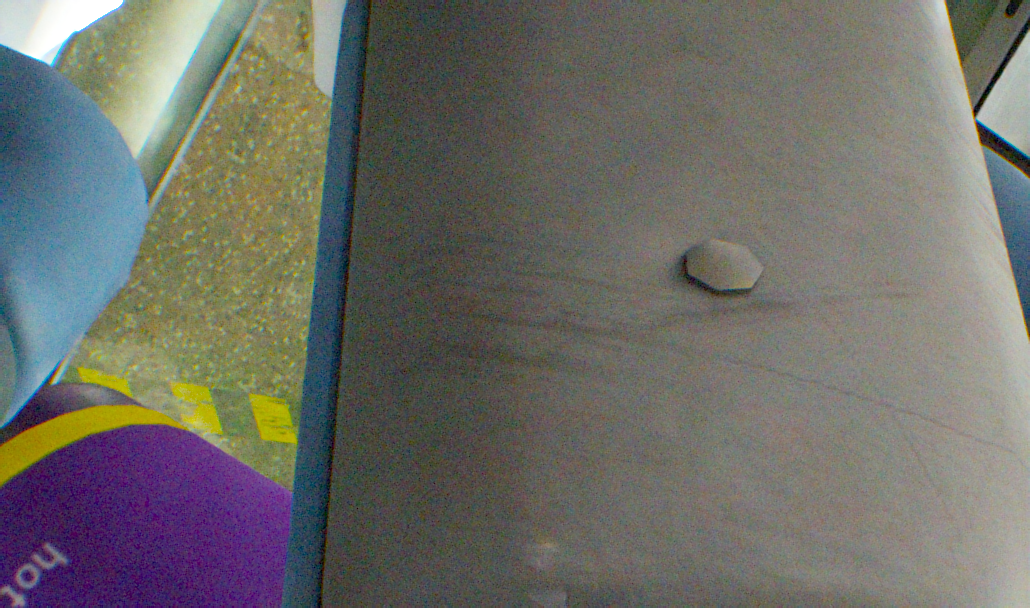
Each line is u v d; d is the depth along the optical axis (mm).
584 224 55
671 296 53
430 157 58
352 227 60
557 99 58
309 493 57
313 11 265
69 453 261
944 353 54
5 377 138
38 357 143
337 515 51
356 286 56
